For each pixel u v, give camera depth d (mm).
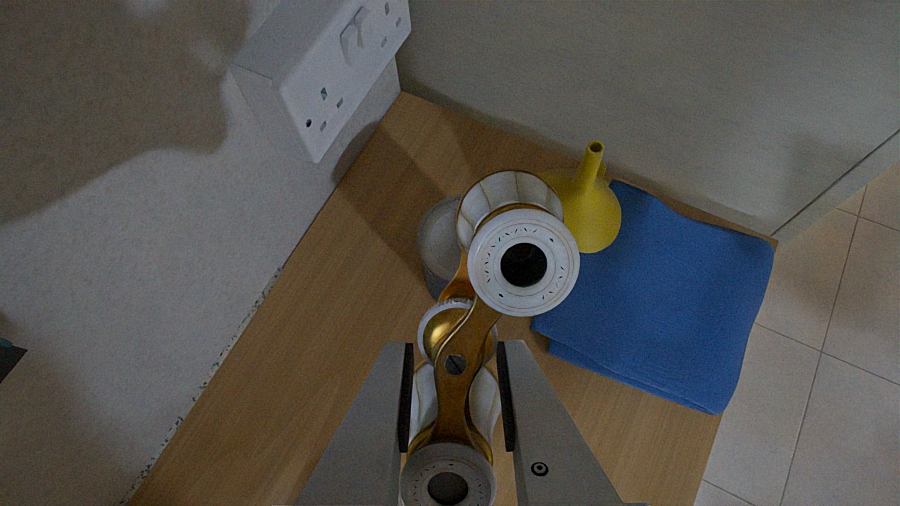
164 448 440
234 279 436
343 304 480
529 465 114
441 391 138
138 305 348
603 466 417
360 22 355
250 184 402
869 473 1174
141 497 427
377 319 473
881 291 1327
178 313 389
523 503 114
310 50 332
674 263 455
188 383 439
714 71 414
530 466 113
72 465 356
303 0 347
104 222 296
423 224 423
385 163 535
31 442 316
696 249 458
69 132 256
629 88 470
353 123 508
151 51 278
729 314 424
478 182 161
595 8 418
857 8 330
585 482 109
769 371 1268
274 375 459
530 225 117
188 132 324
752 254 447
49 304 286
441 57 557
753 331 1306
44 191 257
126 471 413
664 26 402
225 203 385
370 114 532
